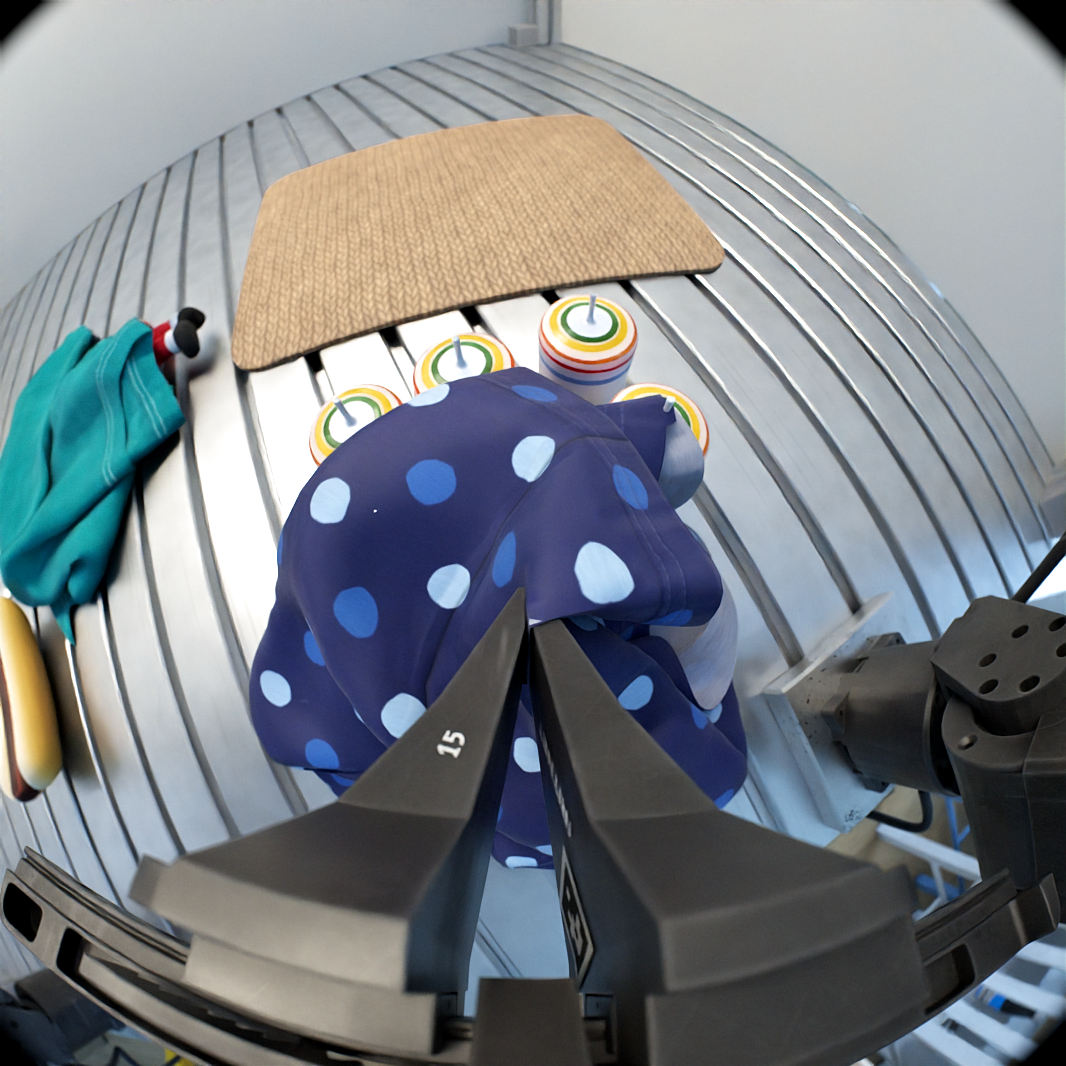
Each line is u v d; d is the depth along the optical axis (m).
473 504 0.127
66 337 0.261
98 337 0.259
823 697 0.158
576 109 0.335
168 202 0.325
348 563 0.123
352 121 0.341
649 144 0.303
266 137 0.352
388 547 0.127
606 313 0.162
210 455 0.216
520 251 0.247
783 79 0.244
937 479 0.205
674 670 0.159
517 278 0.239
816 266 0.255
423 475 0.127
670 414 0.139
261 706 0.154
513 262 0.243
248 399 0.239
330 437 0.148
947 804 0.629
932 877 0.718
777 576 0.191
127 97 0.229
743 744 0.162
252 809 0.163
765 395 0.219
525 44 0.429
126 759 0.166
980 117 0.110
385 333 0.249
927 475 0.206
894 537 0.196
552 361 0.165
